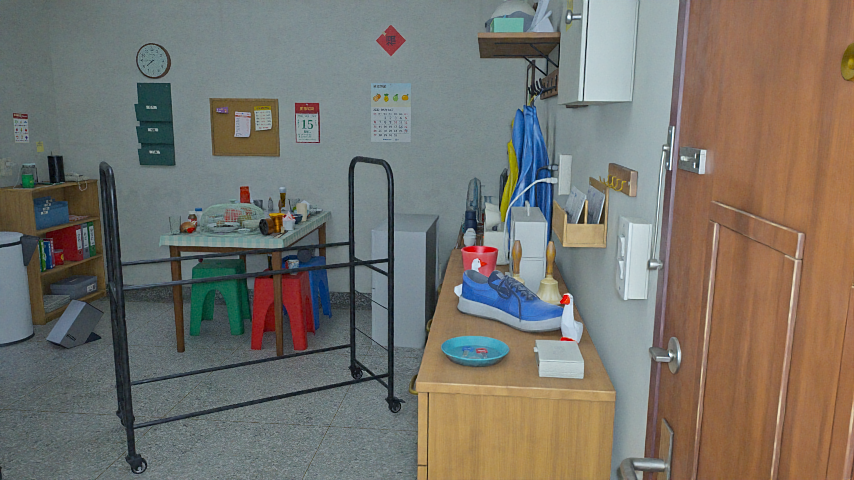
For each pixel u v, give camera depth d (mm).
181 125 5039
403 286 4148
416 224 4353
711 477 722
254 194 5081
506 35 2246
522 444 1178
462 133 4838
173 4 4877
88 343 4237
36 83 4887
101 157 5150
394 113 4857
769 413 568
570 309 1350
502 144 4824
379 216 5015
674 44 915
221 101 4963
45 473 2707
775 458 559
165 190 5147
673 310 880
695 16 821
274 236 3911
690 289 810
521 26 2255
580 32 1171
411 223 4392
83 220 5025
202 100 4987
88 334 4244
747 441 628
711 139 749
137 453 2870
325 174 4997
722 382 696
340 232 5068
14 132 4671
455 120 4826
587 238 1378
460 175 4896
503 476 1192
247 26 4853
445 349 1297
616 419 1236
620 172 1192
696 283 788
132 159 5128
